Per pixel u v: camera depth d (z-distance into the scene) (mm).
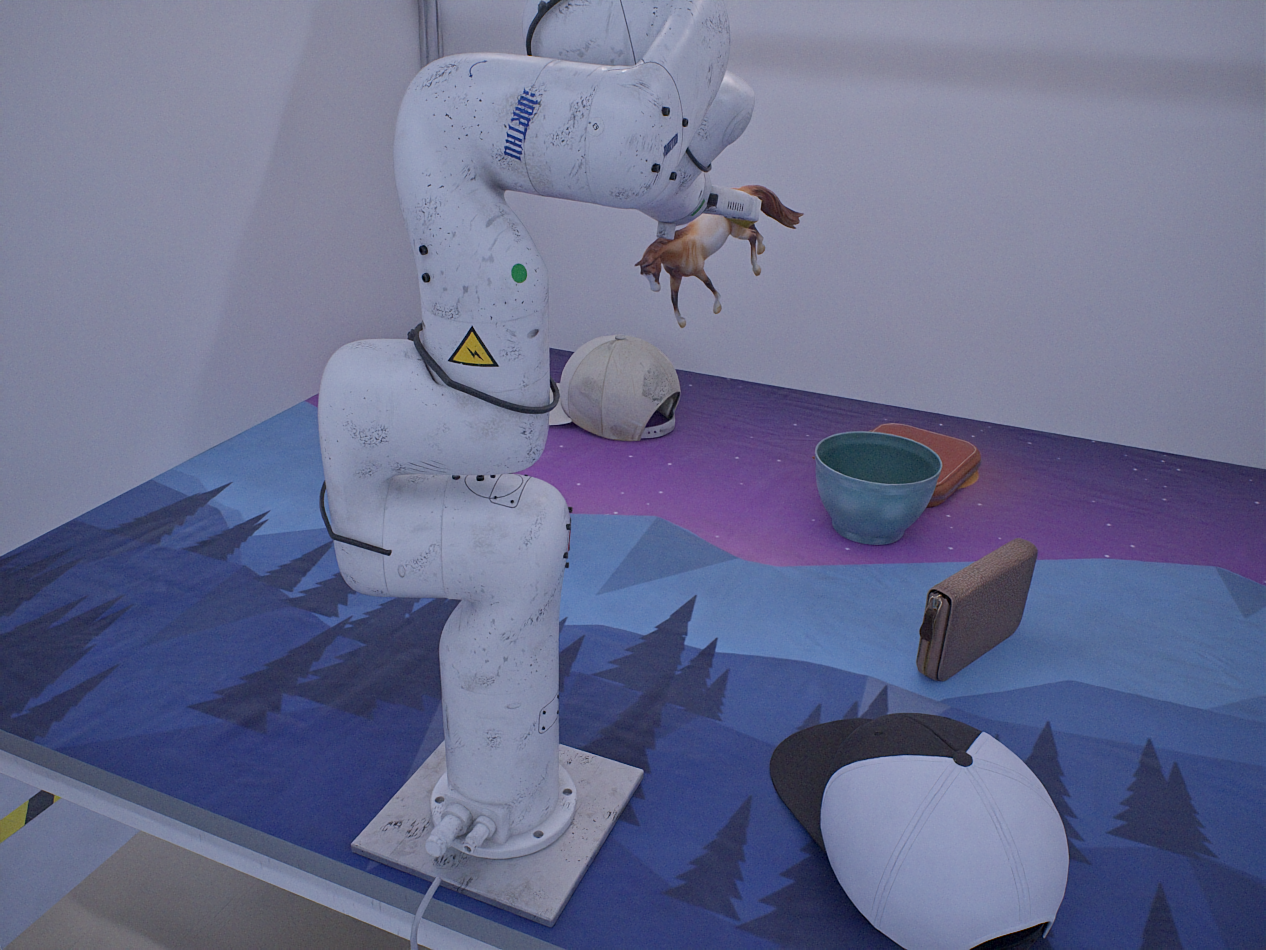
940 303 1716
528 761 843
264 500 1437
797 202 1743
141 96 1344
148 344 1434
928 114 1611
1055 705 1077
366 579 762
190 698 1050
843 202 1714
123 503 1418
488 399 687
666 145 647
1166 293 1578
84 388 1351
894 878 777
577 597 1238
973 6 1529
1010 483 1550
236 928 1430
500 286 653
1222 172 1488
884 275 1734
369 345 714
